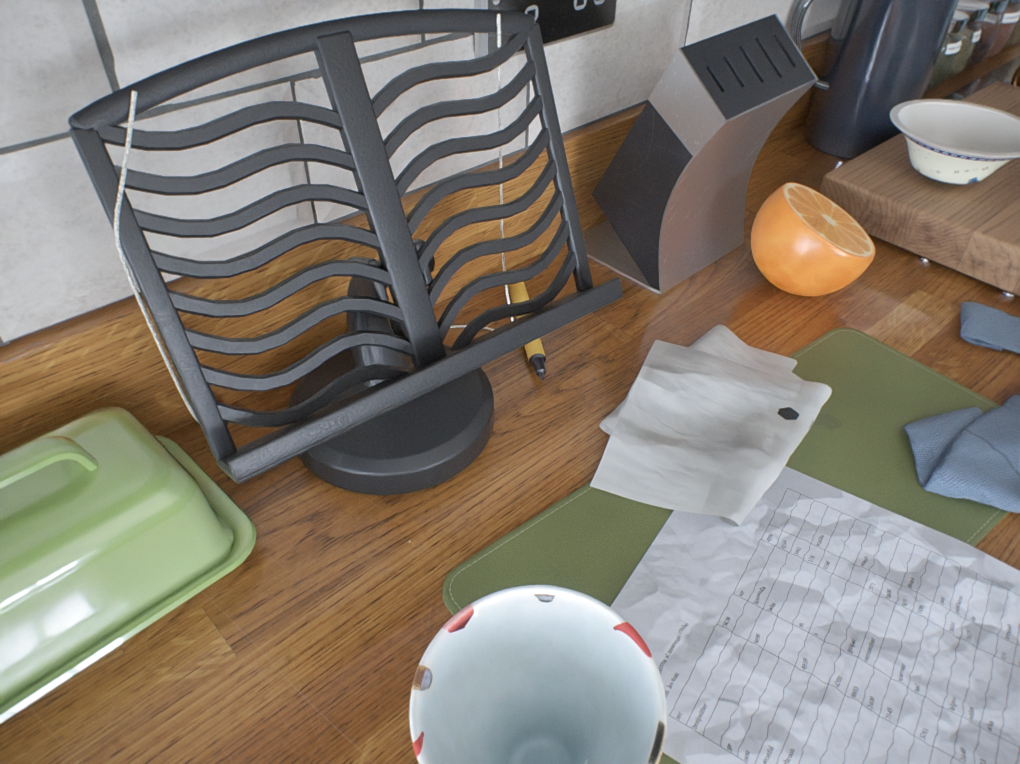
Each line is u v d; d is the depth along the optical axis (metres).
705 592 0.439
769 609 0.432
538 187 0.475
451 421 0.503
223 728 0.381
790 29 0.827
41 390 0.455
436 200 0.436
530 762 0.337
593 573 0.448
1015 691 0.404
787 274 0.631
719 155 0.617
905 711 0.394
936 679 0.407
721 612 0.430
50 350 0.447
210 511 0.433
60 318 0.452
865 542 0.468
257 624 0.424
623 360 0.602
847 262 0.612
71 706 0.388
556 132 0.475
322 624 0.424
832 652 0.413
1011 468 0.503
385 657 0.410
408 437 0.490
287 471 0.508
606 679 0.317
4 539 0.374
